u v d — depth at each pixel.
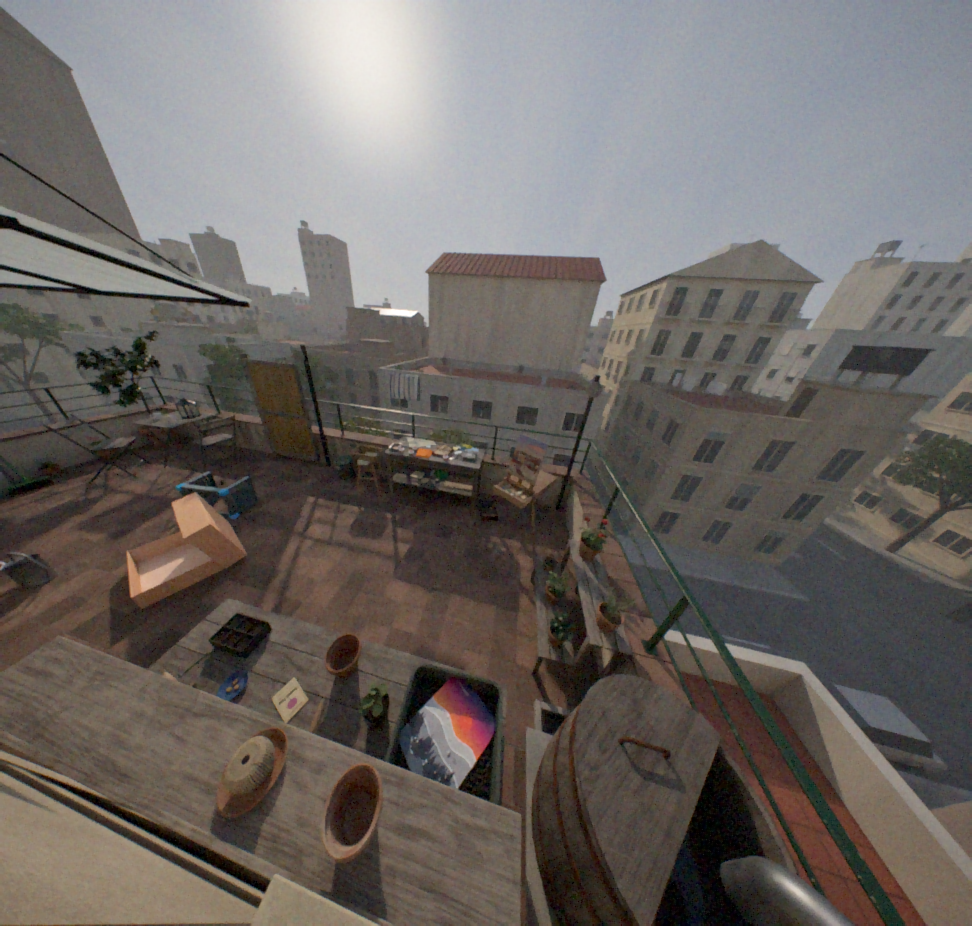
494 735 0.816
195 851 0.672
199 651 1.014
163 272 0.898
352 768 0.505
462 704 0.879
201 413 3.648
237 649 0.982
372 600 2.089
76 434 3.440
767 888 0.485
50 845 0.272
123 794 0.488
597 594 1.676
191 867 0.475
